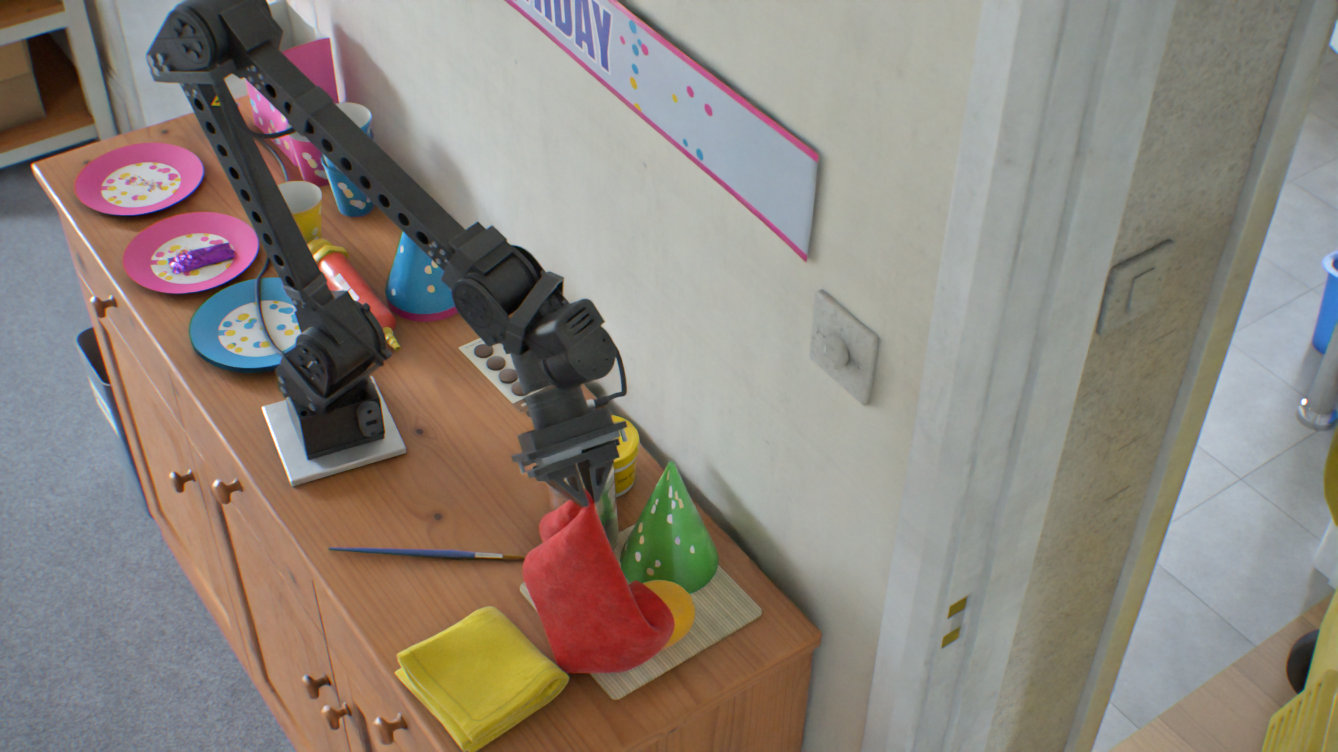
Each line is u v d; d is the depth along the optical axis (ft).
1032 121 3.807
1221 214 5.327
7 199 11.878
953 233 4.189
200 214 7.277
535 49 5.917
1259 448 10.445
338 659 6.320
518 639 5.470
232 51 5.145
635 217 5.782
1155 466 6.217
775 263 5.102
